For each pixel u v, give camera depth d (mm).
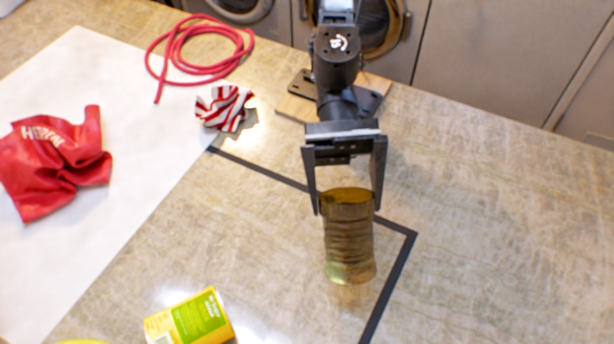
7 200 788
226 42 1047
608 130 1725
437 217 760
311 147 583
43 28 1083
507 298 675
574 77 1628
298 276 699
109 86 959
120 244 734
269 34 2206
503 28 1614
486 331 646
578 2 1442
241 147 856
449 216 761
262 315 663
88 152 763
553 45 1578
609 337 641
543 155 838
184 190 798
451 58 1800
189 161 836
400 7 1738
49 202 767
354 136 582
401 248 725
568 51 1570
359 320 657
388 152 845
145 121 898
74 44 1045
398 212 766
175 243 735
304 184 803
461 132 874
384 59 1998
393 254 720
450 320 656
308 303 673
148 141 866
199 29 1062
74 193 777
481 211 766
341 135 589
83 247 732
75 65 1001
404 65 1973
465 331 647
